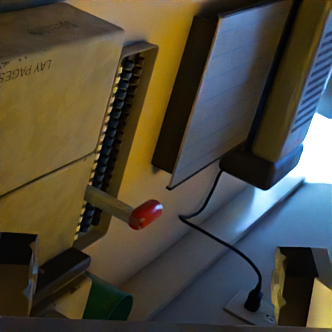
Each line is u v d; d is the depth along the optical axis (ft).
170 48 3.978
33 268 0.744
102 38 2.686
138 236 4.622
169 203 4.868
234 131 4.890
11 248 0.712
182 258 5.129
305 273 0.730
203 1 4.110
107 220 3.957
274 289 0.772
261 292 4.927
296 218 6.231
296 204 6.450
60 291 2.956
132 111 3.775
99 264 4.270
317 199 6.647
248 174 5.220
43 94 2.488
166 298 4.696
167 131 4.260
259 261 5.499
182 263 5.078
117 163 3.864
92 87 2.751
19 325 0.579
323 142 7.837
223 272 5.244
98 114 2.870
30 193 2.661
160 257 5.066
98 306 3.763
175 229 5.166
